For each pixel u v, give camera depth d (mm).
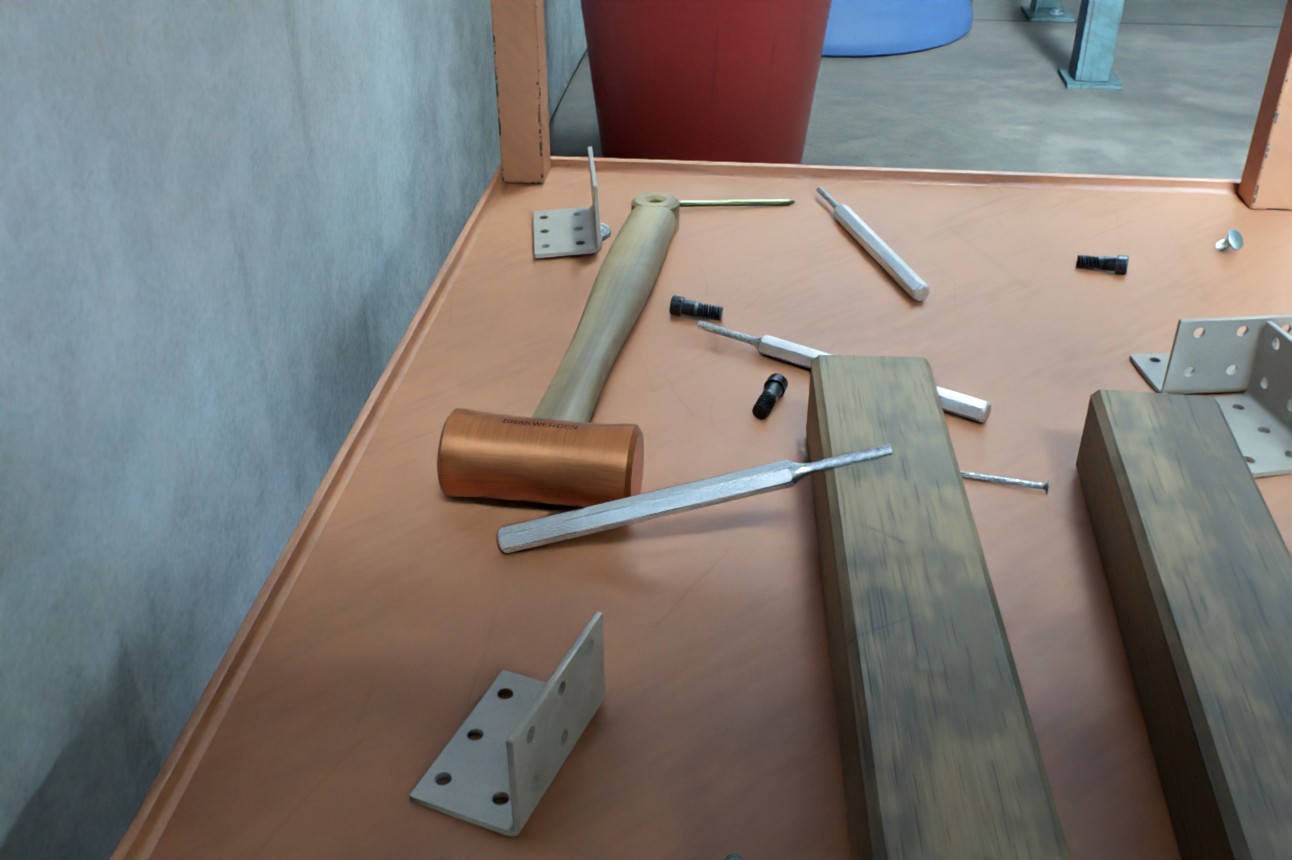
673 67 1141
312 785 391
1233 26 1738
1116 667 434
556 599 466
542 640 447
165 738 545
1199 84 1518
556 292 682
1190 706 366
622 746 404
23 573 432
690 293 680
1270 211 773
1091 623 454
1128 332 641
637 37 1138
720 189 807
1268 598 403
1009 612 459
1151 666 405
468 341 635
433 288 668
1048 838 324
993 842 323
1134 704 419
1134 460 470
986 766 344
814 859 367
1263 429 560
